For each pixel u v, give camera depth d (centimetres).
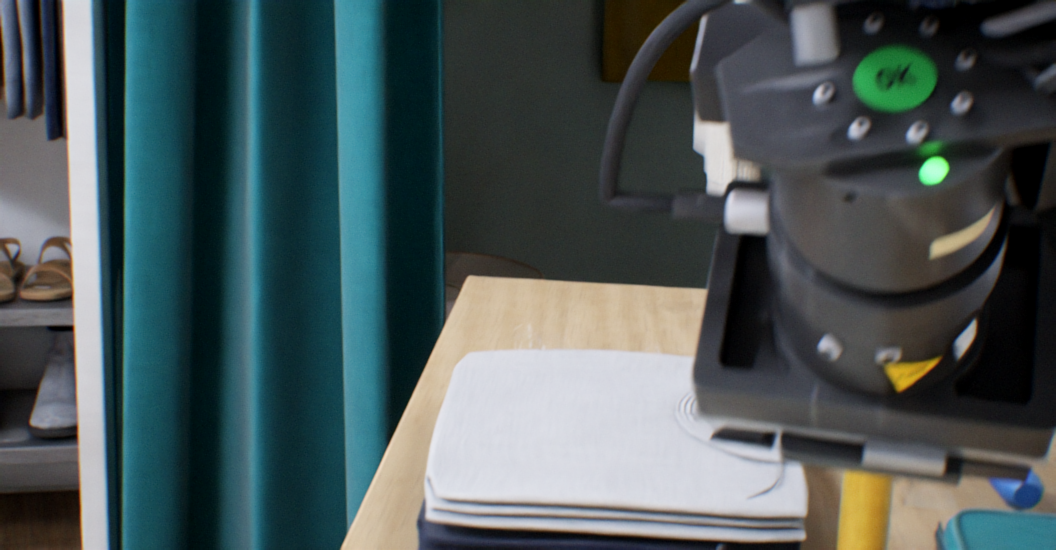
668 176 311.8
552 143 304.4
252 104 175.5
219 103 187.6
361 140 173.4
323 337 191.8
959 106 31.6
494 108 299.9
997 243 35.6
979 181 31.8
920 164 31.8
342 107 174.7
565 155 305.6
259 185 177.5
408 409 100.5
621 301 131.5
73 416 265.2
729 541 76.5
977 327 39.3
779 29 43.0
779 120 32.4
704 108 44.0
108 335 187.1
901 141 31.6
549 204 307.4
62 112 231.9
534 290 134.0
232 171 188.2
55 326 282.6
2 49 249.0
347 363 181.9
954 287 35.2
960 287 35.2
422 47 183.6
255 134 176.0
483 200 304.0
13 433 266.6
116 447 192.2
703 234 316.8
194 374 196.6
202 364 196.3
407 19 182.7
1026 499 83.5
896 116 31.9
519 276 254.0
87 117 178.3
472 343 116.6
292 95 180.8
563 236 309.8
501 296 131.4
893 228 32.6
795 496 76.4
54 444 262.2
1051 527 77.7
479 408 87.9
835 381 39.8
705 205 38.5
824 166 31.9
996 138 31.4
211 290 193.6
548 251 309.9
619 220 311.7
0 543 272.6
